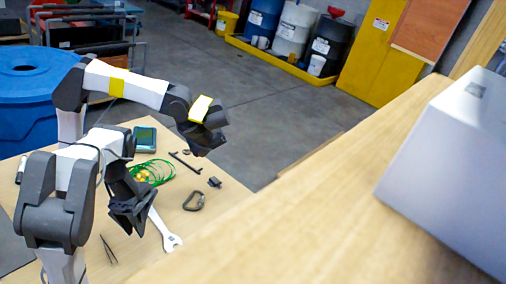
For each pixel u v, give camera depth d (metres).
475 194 0.151
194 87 3.680
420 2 1.237
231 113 3.383
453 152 0.153
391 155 0.245
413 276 0.145
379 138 0.265
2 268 0.651
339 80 4.952
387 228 0.170
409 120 0.324
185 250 0.126
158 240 0.853
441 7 1.196
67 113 0.674
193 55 4.566
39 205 0.377
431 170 0.163
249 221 0.149
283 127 3.427
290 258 0.137
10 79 1.347
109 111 2.827
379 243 0.159
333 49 4.738
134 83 0.658
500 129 0.153
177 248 0.126
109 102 2.952
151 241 0.844
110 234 0.823
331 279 0.133
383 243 0.159
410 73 4.242
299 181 0.185
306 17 4.846
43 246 0.397
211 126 0.739
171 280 0.114
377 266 0.145
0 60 1.440
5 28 3.285
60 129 0.709
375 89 4.644
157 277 0.113
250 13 5.337
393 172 0.178
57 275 0.431
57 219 0.375
